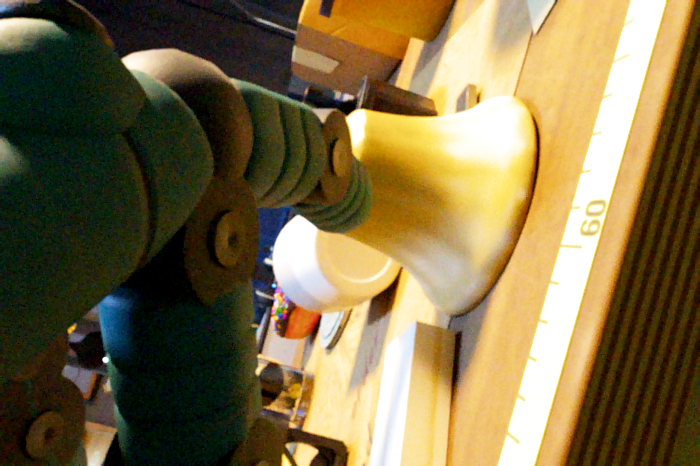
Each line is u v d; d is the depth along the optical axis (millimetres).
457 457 167
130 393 65
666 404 122
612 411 121
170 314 62
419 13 386
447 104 310
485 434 155
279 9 2804
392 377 201
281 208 2544
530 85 199
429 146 184
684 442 136
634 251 121
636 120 129
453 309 196
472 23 309
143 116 52
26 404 84
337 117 95
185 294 61
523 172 171
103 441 2678
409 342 194
